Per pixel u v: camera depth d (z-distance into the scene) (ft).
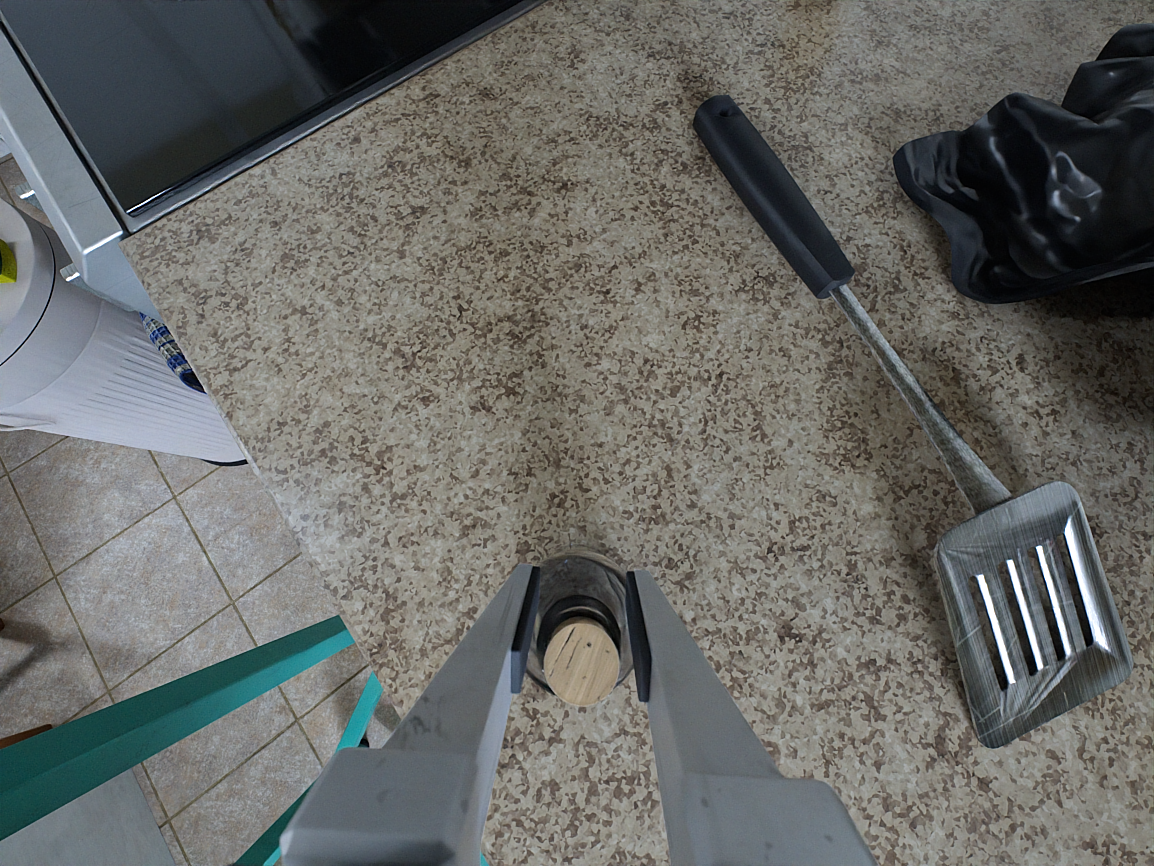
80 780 0.901
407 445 0.640
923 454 0.638
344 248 0.717
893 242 0.721
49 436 3.699
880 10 0.842
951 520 0.616
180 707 1.113
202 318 0.687
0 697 3.236
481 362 0.671
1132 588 0.595
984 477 0.543
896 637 0.580
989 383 0.664
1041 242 0.705
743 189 0.689
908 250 0.718
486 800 0.204
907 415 0.652
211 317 0.688
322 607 3.385
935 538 0.610
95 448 3.676
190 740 3.173
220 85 0.786
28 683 3.258
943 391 0.661
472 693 0.214
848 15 0.838
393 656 0.574
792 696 0.564
